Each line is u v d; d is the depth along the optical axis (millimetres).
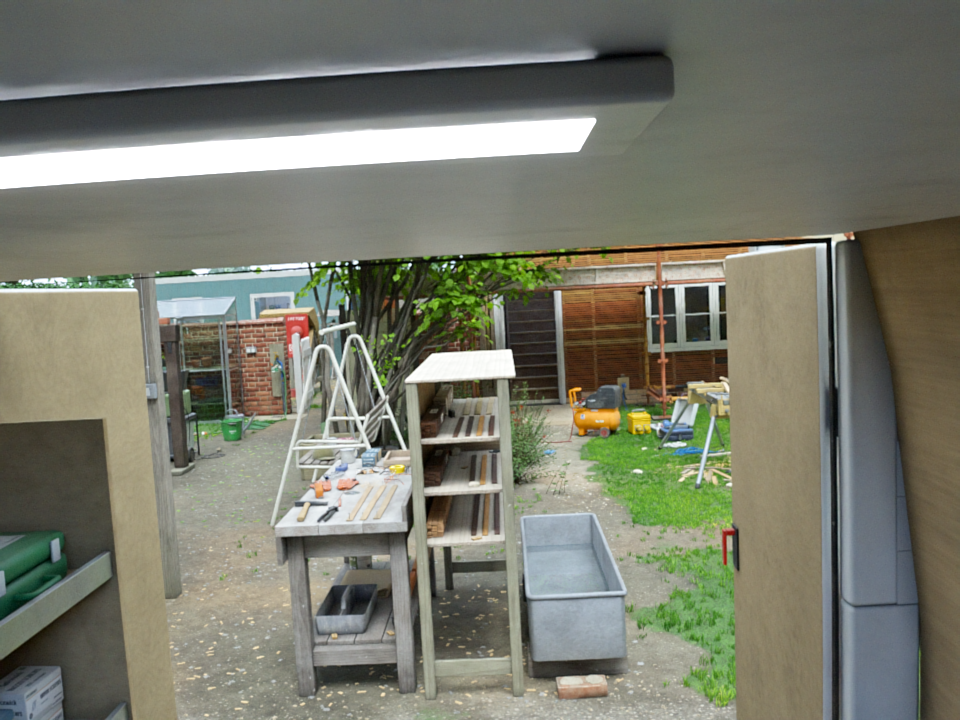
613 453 9234
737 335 2287
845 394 1541
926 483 1448
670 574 5354
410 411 3765
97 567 1469
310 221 715
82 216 570
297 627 3931
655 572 5407
